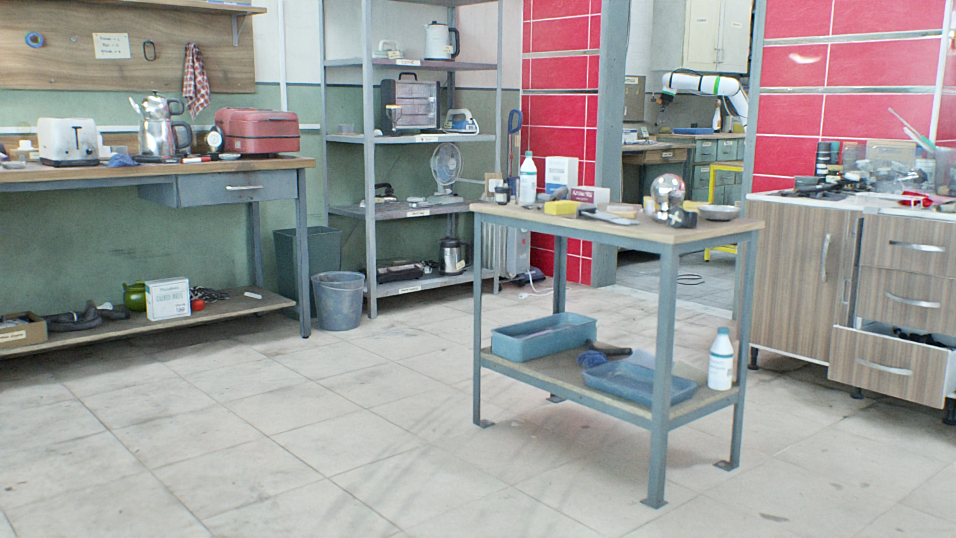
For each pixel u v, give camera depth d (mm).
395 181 4788
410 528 2173
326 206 4474
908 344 2758
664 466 2278
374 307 4266
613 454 2645
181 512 2247
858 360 2878
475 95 5087
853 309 3064
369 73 4015
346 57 4438
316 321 4216
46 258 3604
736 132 6682
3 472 2475
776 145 4008
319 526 2179
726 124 6863
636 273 5489
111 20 3600
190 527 2167
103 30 3585
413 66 4276
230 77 4001
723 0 6166
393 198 4564
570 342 2840
